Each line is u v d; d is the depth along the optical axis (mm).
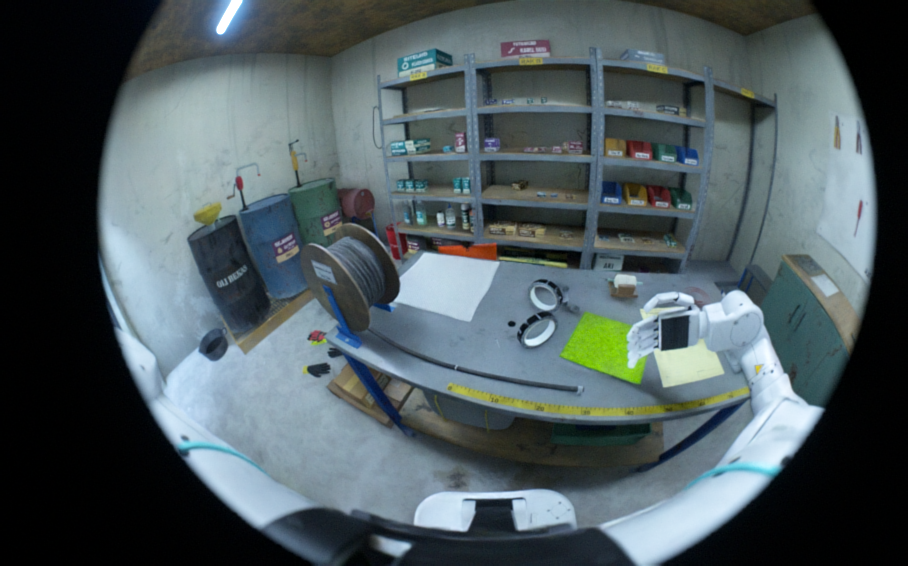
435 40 1958
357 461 654
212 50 738
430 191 2193
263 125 1708
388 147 2534
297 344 1352
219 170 1286
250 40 1039
